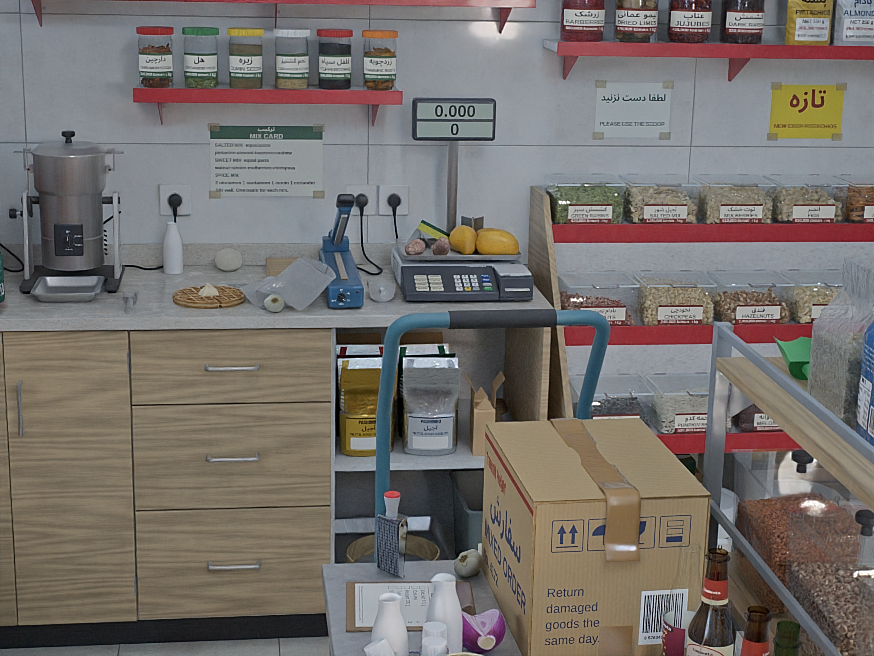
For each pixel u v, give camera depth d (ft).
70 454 11.736
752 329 12.757
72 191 12.055
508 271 12.256
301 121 13.143
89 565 11.989
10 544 11.857
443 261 12.591
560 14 13.201
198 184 13.161
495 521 7.442
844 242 13.360
